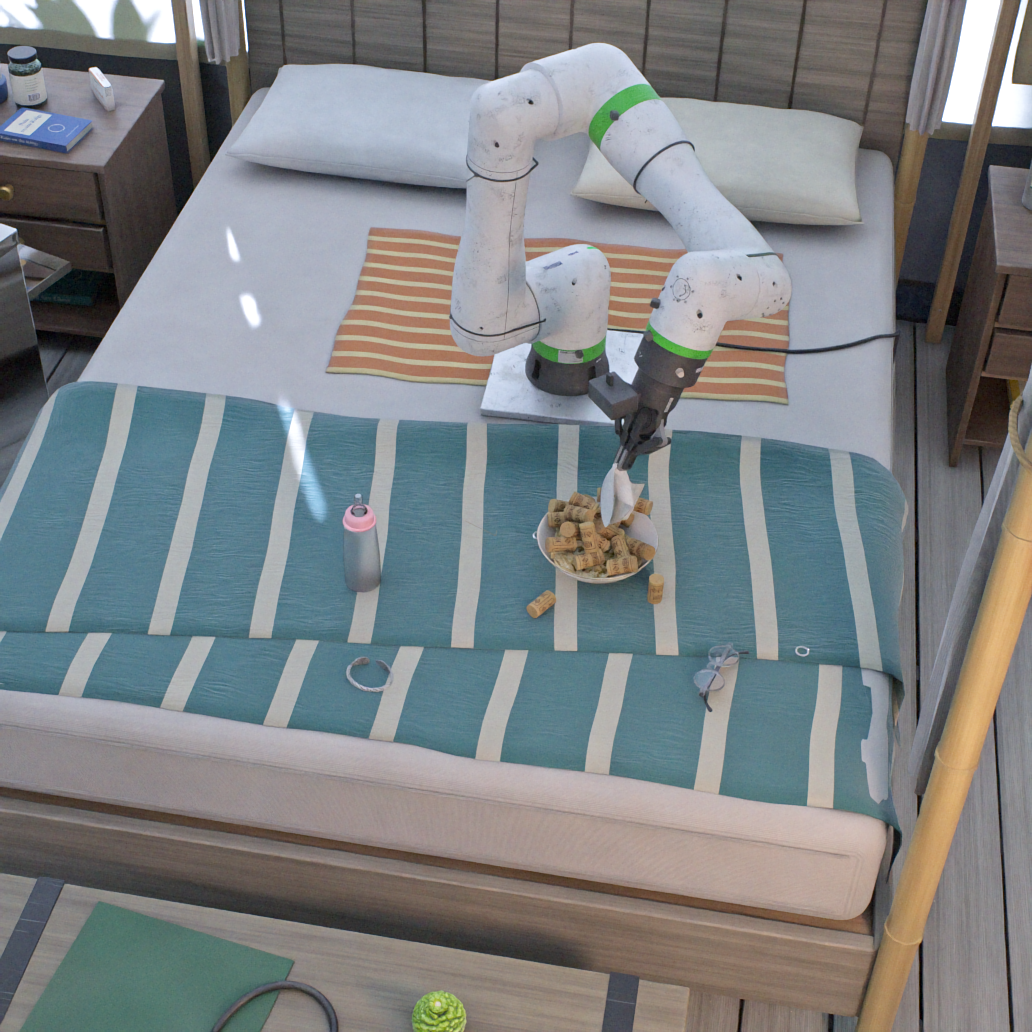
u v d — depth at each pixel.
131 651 2.533
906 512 2.892
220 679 2.493
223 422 2.933
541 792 2.367
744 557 2.708
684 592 2.645
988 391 3.835
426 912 2.542
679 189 2.509
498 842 2.446
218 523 2.750
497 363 3.067
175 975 2.236
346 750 2.406
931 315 4.064
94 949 2.265
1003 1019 2.717
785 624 2.595
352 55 3.828
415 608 2.609
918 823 2.184
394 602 2.618
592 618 2.598
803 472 2.860
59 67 4.114
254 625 2.575
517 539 2.732
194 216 3.461
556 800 2.366
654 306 2.396
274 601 2.615
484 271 2.710
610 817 2.362
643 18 3.644
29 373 3.512
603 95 2.560
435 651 2.543
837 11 3.555
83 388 2.942
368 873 2.502
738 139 3.465
